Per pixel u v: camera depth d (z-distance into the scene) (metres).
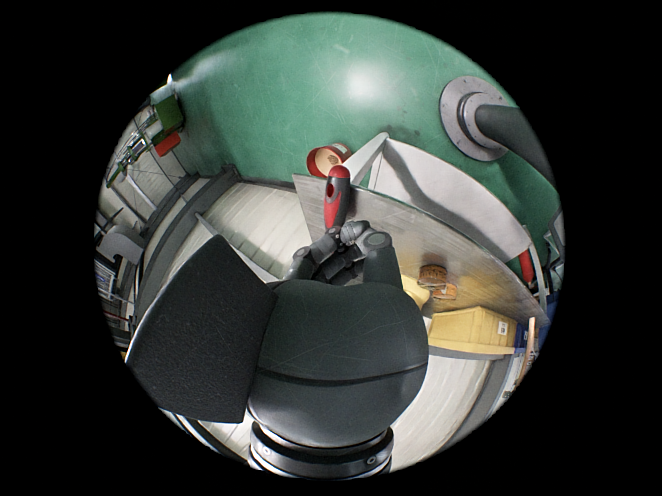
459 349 0.167
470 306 0.219
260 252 1.013
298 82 0.359
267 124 0.724
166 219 1.690
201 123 0.710
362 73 0.240
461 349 0.160
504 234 0.307
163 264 0.817
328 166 0.811
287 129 0.739
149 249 1.228
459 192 0.415
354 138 0.648
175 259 1.019
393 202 0.147
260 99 0.492
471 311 0.209
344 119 0.552
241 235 1.122
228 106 0.528
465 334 0.185
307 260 0.095
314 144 0.803
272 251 1.013
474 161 0.314
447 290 0.199
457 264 0.155
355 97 0.395
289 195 1.370
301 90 0.416
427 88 0.171
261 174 1.394
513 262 0.384
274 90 0.420
